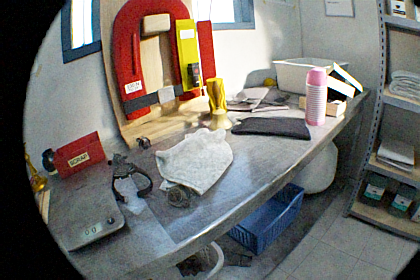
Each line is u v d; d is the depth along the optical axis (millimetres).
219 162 444
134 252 240
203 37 701
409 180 756
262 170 438
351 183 1484
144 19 523
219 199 364
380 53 707
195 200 363
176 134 643
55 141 479
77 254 198
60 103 471
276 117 709
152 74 689
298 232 969
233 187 394
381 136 1173
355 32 1047
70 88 490
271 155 491
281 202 1188
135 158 516
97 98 585
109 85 577
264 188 385
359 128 1179
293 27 1280
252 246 844
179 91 718
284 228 992
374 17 885
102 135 635
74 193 334
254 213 1137
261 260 830
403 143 972
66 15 368
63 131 502
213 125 652
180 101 813
